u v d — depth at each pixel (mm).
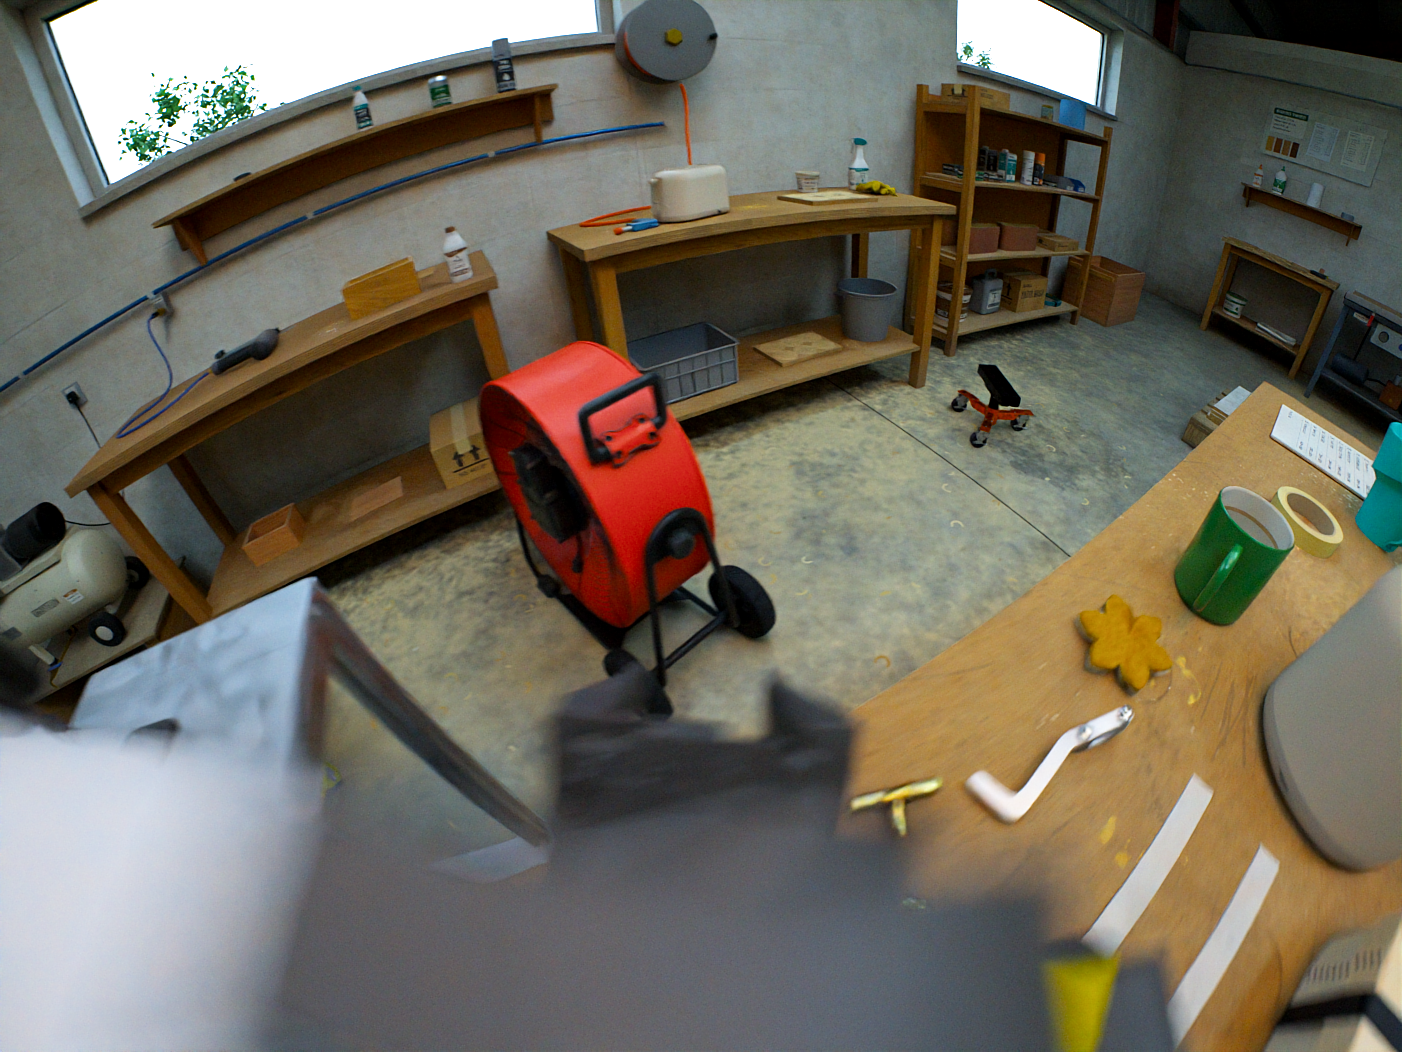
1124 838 234
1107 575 390
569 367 1006
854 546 1644
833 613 1460
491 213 1548
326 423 1637
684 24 1271
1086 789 264
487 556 1699
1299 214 2348
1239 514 335
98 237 758
